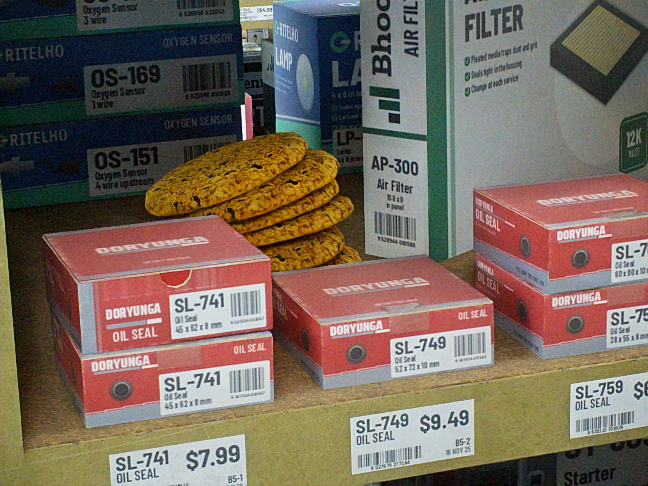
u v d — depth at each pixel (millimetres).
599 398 841
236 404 790
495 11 1031
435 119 998
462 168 1027
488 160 1049
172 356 773
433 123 997
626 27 1160
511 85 1057
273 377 830
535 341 850
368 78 1014
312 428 793
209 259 782
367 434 803
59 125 1192
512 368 833
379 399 801
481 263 912
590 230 832
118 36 1187
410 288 852
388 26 994
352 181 1248
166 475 773
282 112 1352
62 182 1203
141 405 775
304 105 1290
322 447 797
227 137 1238
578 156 1135
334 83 1253
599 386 840
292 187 921
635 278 848
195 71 1212
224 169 937
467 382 817
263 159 934
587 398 839
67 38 1175
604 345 852
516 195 890
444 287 853
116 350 767
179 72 1208
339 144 1266
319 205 938
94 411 768
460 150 1023
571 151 1126
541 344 843
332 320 804
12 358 733
